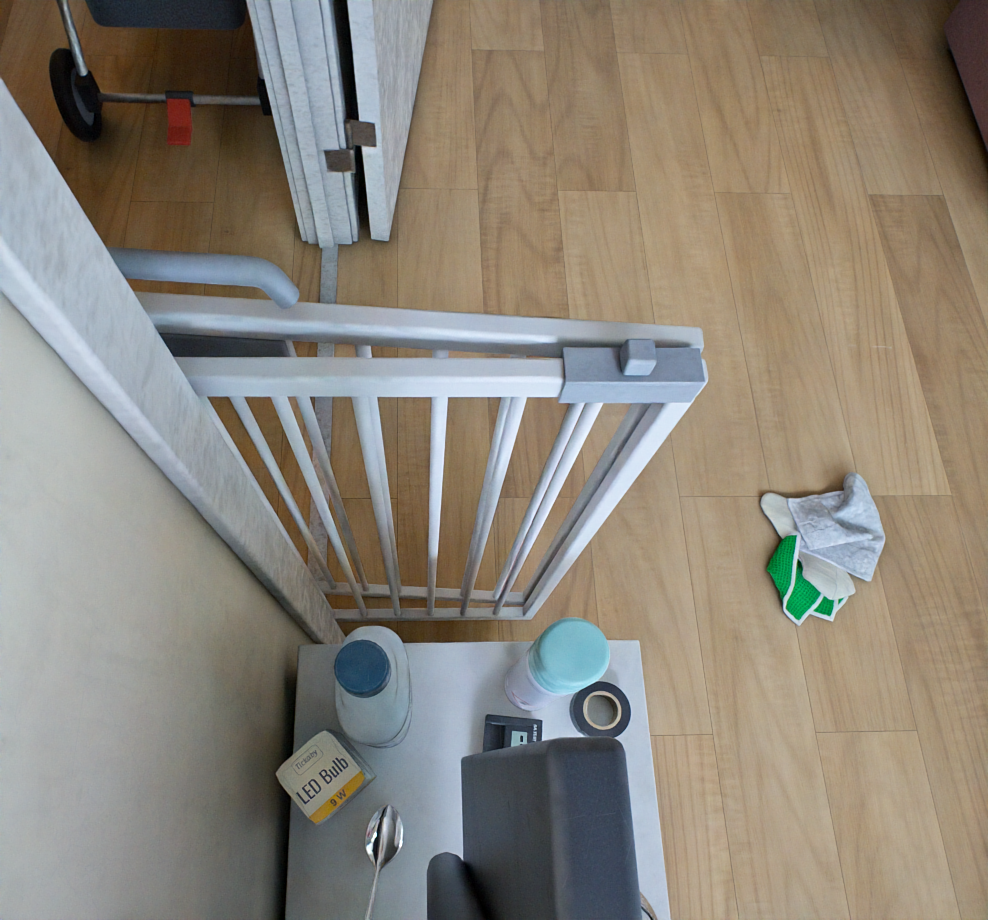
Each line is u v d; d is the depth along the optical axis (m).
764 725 1.130
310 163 1.210
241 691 0.517
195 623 0.414
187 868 0.395
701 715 1.131
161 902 0.356
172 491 0.378
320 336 0.437
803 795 1.096
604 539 1.225
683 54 1.629
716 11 1.681
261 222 1.425
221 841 0.462
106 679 0.297
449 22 1.635
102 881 0.291
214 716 0.449
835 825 1.084
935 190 1.519
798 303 1.407
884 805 1.096
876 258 1.452
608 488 0.592
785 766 1.110
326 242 1.394
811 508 1.243
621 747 0.177
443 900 0.350
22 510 0.235
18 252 0.212
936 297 1.425
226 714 0.477
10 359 0.229
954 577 1.226
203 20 1.333
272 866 0.616
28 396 0.240
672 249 1.440
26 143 0.217
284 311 0.427
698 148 1.534
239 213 1.430
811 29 1.673
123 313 0.286
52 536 0.254
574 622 0.478
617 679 0.683
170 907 0.368
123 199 1.431
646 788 0.650
